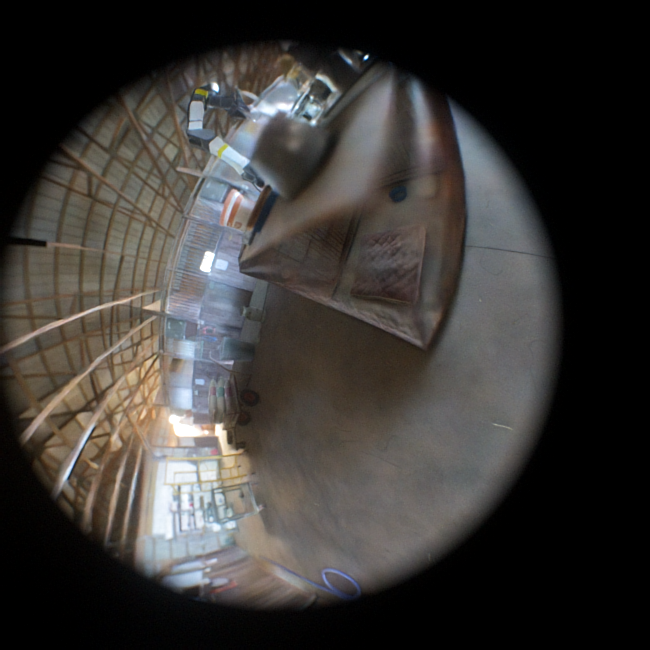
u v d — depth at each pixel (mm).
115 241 1937
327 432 771
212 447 5258
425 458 253
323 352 1013
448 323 339
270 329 1972
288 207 173
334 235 1082
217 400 1714
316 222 107
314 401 966
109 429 2269
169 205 3171
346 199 67
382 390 560
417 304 61
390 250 541
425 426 318
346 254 906
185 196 3621
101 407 1403
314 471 718
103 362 2311
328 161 91
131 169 844
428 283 422
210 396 1644
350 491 441
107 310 2382
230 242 2635
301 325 1338
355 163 58
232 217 390
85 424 1357
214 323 3242
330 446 706
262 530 828
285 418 1222
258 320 2232
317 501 562
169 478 2770
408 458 313
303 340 1263
